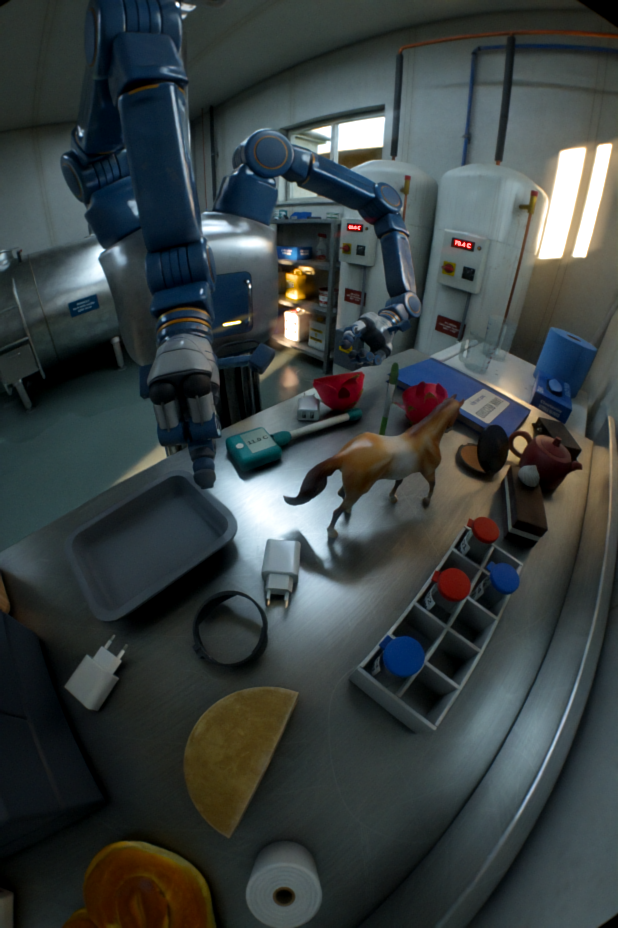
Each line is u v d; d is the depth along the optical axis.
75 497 1.595
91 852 0.117
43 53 0.634
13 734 0.122
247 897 0.090
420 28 0.762
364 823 0.157
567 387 0.747
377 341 0.635
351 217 1.503
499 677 0.242
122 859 0.104
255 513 0.409
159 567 0.341
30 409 2.342
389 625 0.298
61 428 2.120
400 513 0.410
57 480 1.692
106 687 0.222
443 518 0.403
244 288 0.550
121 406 2.325
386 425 0.516
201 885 0.110
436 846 0.131
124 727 0.209
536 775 0.122
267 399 2.357
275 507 0.417
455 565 0.319
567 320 1.350
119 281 0.454
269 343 3.244
